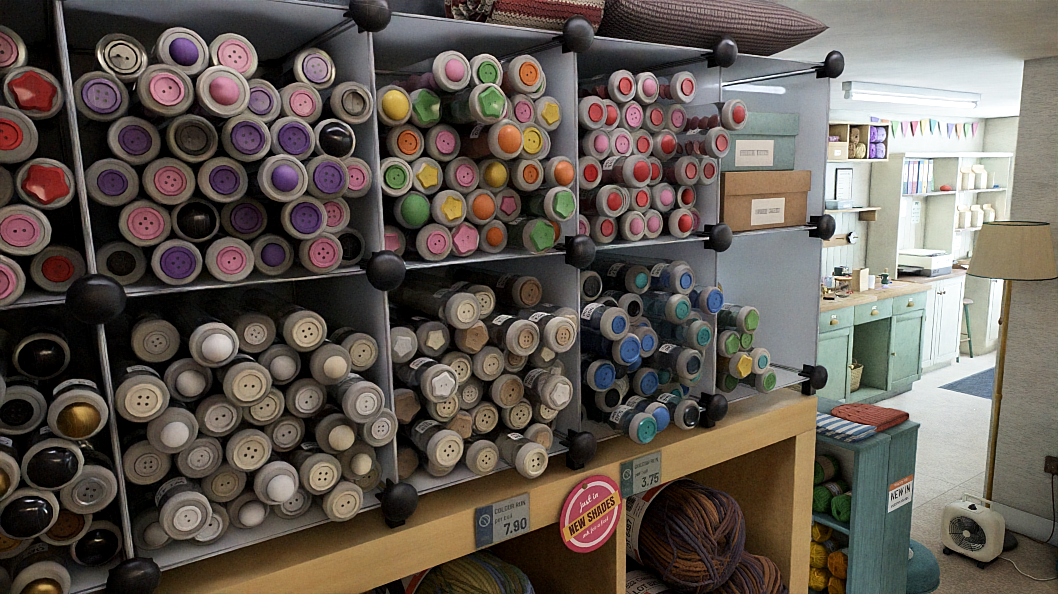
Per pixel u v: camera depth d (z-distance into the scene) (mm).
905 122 6209
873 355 5522
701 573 954
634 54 850
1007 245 3120
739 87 1110
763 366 953
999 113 6458
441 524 706
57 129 732
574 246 750
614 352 769
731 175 904
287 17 619
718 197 883
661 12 787
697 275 928
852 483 2405
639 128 847
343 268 655
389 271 629
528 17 714
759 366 947
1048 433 3358
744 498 1135
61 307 755
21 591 490
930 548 3387
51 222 740
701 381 944
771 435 1002
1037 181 3276
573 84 740
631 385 969
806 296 1053
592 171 767
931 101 4375
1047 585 3065
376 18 594
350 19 626
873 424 2294
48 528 492
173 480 570
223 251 554
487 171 703
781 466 1067
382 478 709
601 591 894
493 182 706
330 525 696
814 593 2398
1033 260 3082
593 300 848
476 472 718
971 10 2199
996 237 3160
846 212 5883
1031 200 3305
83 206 504
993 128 7023
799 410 1034
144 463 566
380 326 664
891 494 2331
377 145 622
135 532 581
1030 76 3250
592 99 745
